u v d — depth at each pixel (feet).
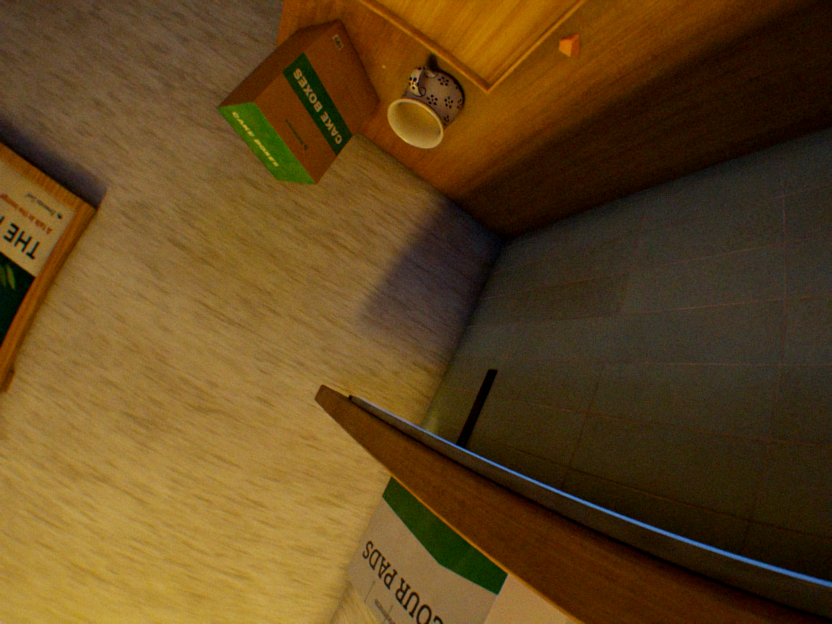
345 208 2.197
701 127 1.219
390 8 1.312
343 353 2.134
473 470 0.627
